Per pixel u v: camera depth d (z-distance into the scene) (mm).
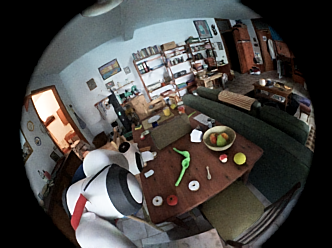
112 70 2907
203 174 652
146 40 2827
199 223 957
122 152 560
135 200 190
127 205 175
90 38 1714
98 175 209
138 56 2751
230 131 773
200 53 3216
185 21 2812
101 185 183
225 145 715
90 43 1966
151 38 2840
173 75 3318
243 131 823
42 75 1414
